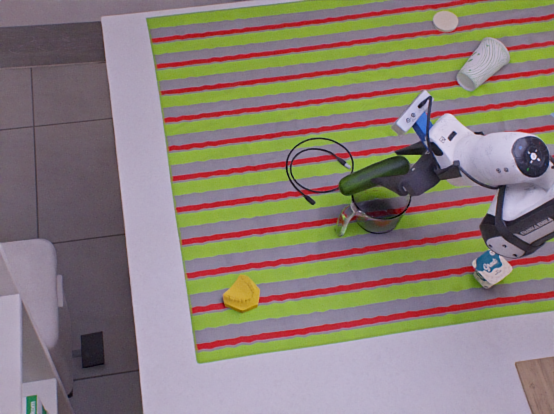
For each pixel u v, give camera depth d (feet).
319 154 6.868
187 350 6.050
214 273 6.341
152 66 7.267
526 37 7.494
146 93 7.129
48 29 10.220
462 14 7.618
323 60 7.340
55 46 10.447
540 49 7.430
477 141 5.311
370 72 7.285
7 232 9.613
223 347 6.063
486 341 6.137
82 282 9.337
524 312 6.250
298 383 5.952
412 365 6.036
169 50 7.352
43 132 10.272
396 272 6.380
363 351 6.076
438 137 5.395
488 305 6.269
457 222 6.599
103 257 9.488
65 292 9.276
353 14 7.595
